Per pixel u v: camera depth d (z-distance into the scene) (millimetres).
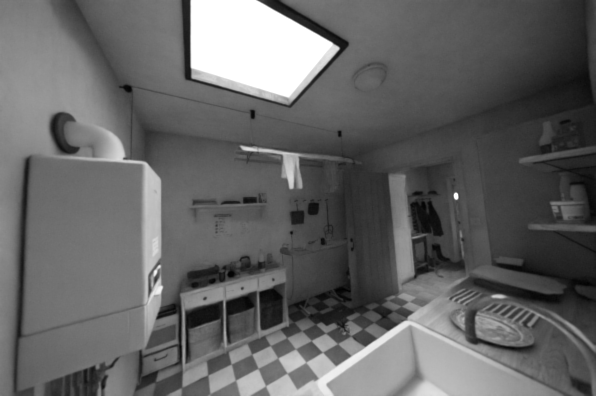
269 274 2241
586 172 1193
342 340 2027
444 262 4192
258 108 1788
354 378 693
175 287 2113
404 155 2912
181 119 1912
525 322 835
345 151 3367
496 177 1545
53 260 572
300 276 2971
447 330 834
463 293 1138
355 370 700
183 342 1752
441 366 794
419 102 1847
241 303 2452
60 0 733
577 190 888
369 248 2829
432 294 2911
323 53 1274
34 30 608
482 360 683
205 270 2020
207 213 2352
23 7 568
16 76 542
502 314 916
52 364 554
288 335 2158
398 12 959
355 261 2702
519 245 1441
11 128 525
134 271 667
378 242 2911
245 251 2556
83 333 591
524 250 1420
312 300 2939
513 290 1103
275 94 1653
